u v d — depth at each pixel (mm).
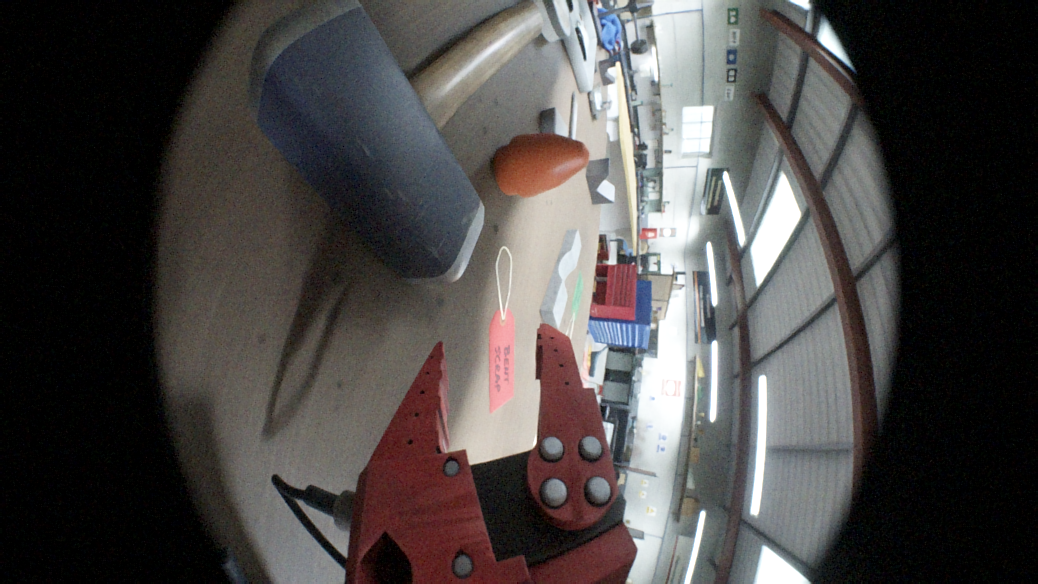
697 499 4180
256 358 51
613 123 1268
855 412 865
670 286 4022
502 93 172
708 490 4214
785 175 2601
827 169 1485
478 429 163
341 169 52
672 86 3482
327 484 69
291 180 60
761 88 2581
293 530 52
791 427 2185
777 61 2019
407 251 78
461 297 146
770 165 3069
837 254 1386
